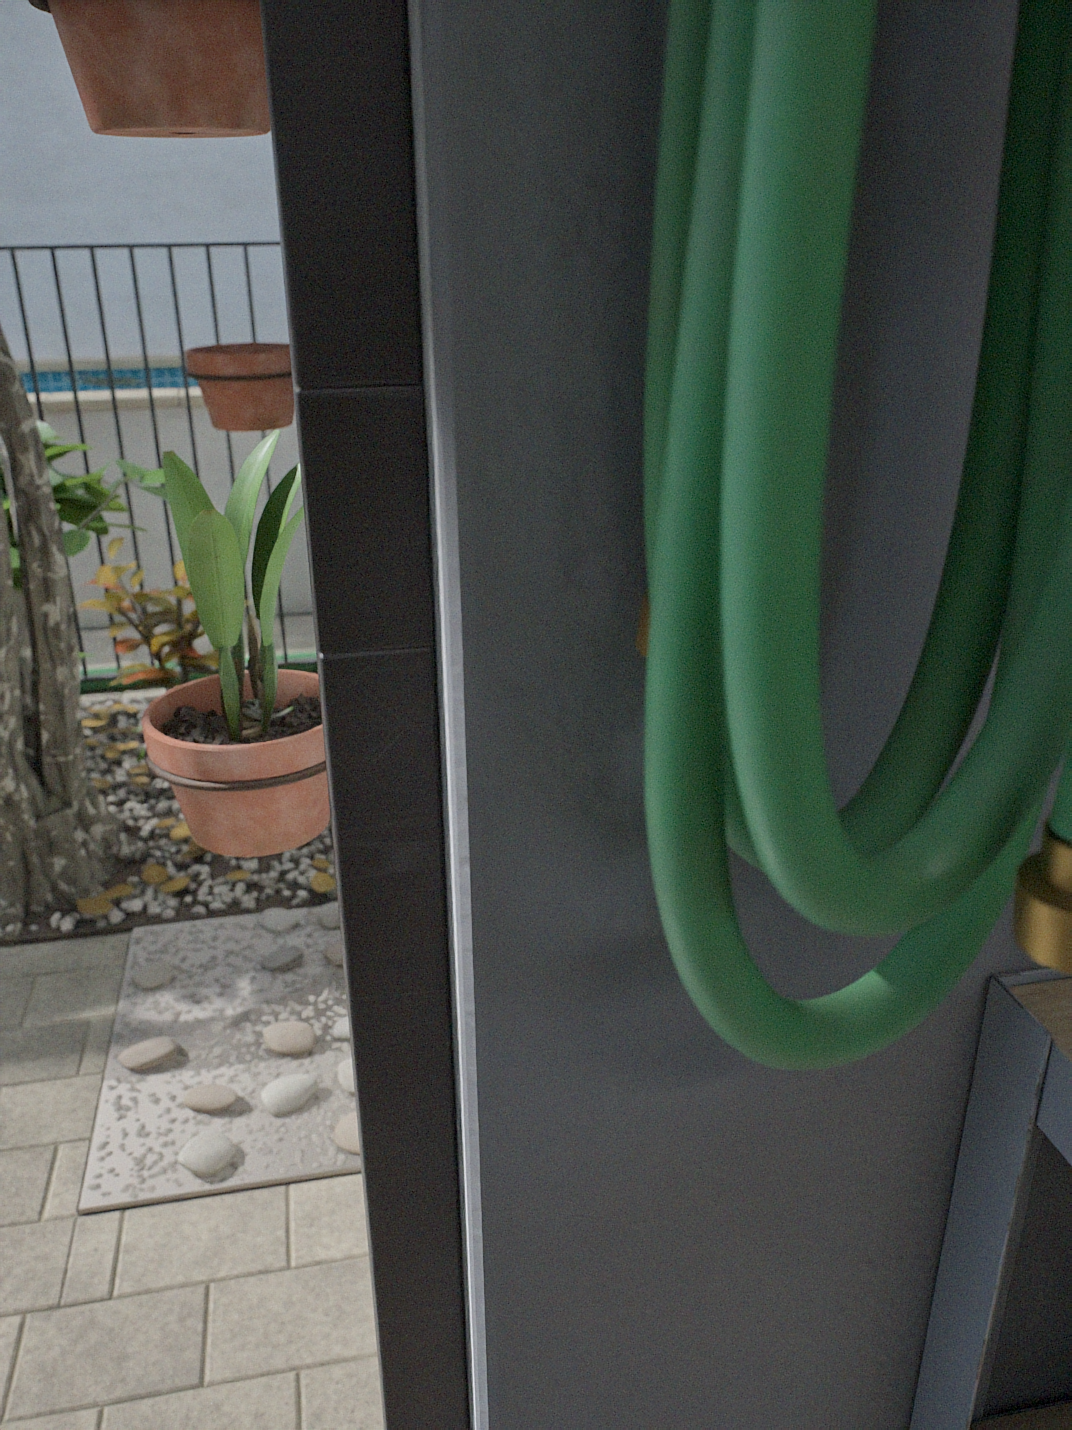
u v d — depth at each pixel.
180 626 2.933
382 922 0.437
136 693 3.426
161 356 4.746
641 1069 0.450
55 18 0.775
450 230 0.320
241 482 0.996
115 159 4.539
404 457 0.371
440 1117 0.478
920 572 0.389
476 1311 0.490
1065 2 0.278
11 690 2.208
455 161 0.313
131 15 0.742
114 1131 1.773
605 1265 0.488
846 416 0.362
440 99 0.308
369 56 0.326
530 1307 0.489
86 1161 1.731
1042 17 0.282
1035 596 0.317
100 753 2.996
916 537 0.383
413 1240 0.502
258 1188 1.685
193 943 2.227
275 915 2.272
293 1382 1.398
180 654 2.940
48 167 4.506
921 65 0.326
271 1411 1.364
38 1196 1.670
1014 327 0.310
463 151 0.312
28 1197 1.668
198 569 0.892
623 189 0.324
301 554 4.017
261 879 2.419
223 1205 1.650
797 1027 0.343
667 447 0.271
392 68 0.328
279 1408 1.368
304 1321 1.476
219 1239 1.595
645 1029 0.442
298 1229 1.609
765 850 0.274
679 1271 0.498
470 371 0.335
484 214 0.320
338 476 0.369
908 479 0.375
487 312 0.330
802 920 0.437
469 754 0.384
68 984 2.130
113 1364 1.423
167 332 4.816
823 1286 0.520
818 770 0.263
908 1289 0.532
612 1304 0.498
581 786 0.396
